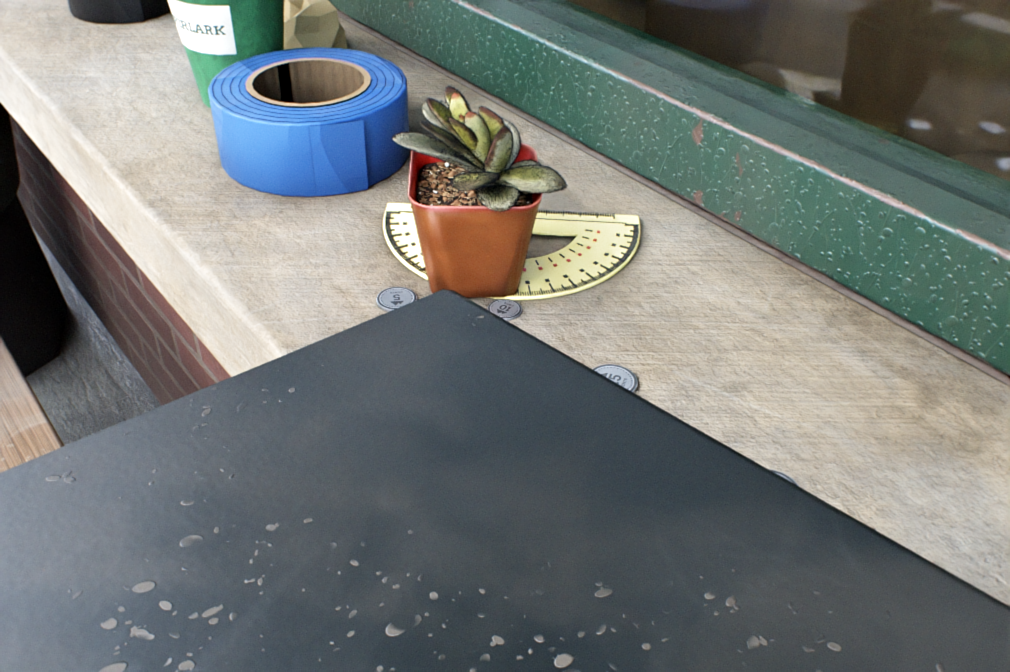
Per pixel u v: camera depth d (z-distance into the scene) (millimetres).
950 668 137
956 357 456
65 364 1762
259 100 569
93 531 179
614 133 599
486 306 479
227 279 493
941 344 468
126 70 715
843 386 435
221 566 168
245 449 198
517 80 660
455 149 438
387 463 190
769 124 523
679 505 173
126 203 578
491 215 440
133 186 571
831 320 477
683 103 545
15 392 1027
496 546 167
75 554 174
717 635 146
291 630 153
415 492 182
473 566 163
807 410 421
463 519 174
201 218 543
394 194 571
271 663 148
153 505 184
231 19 610
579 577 159
